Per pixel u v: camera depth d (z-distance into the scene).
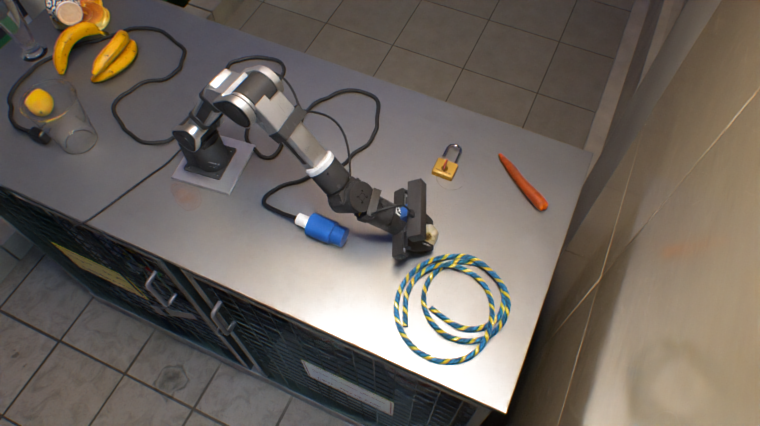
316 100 1.374
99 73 1.374
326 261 1.169
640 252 0.799
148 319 2.072
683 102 0.904
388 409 1.469
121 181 1.263
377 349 1.078
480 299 1.131
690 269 0.572
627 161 1.223
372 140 1.319
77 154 1.298
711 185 0.610
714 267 0.512
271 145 1.317
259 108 0.915
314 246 1.187
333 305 1.122
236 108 0.908
